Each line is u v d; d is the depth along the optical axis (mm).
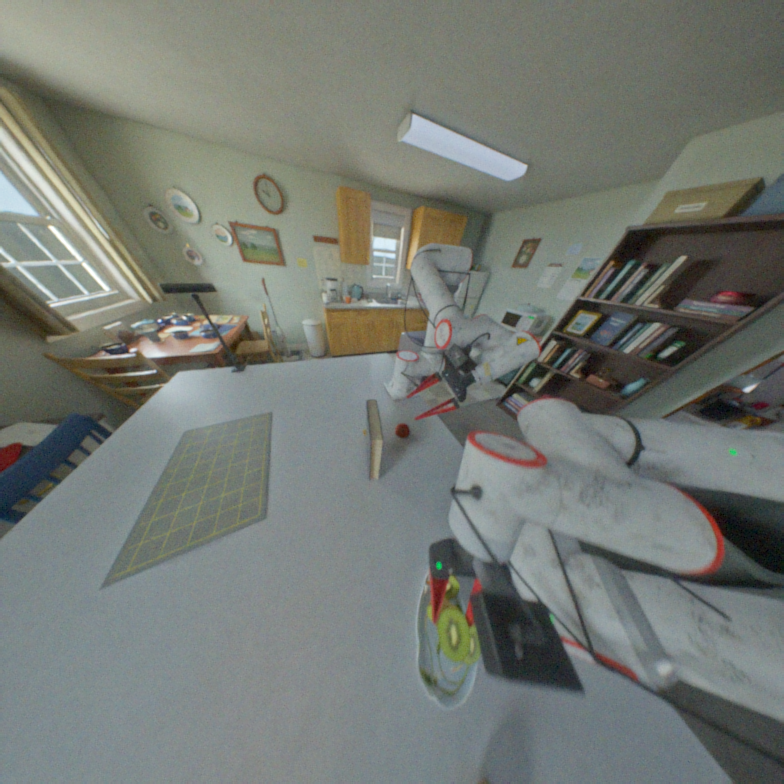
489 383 2764
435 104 998
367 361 1185
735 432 184
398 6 632
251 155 1720
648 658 187
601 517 147
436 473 585
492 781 238
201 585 352
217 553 390
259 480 518
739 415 2590
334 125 1241
